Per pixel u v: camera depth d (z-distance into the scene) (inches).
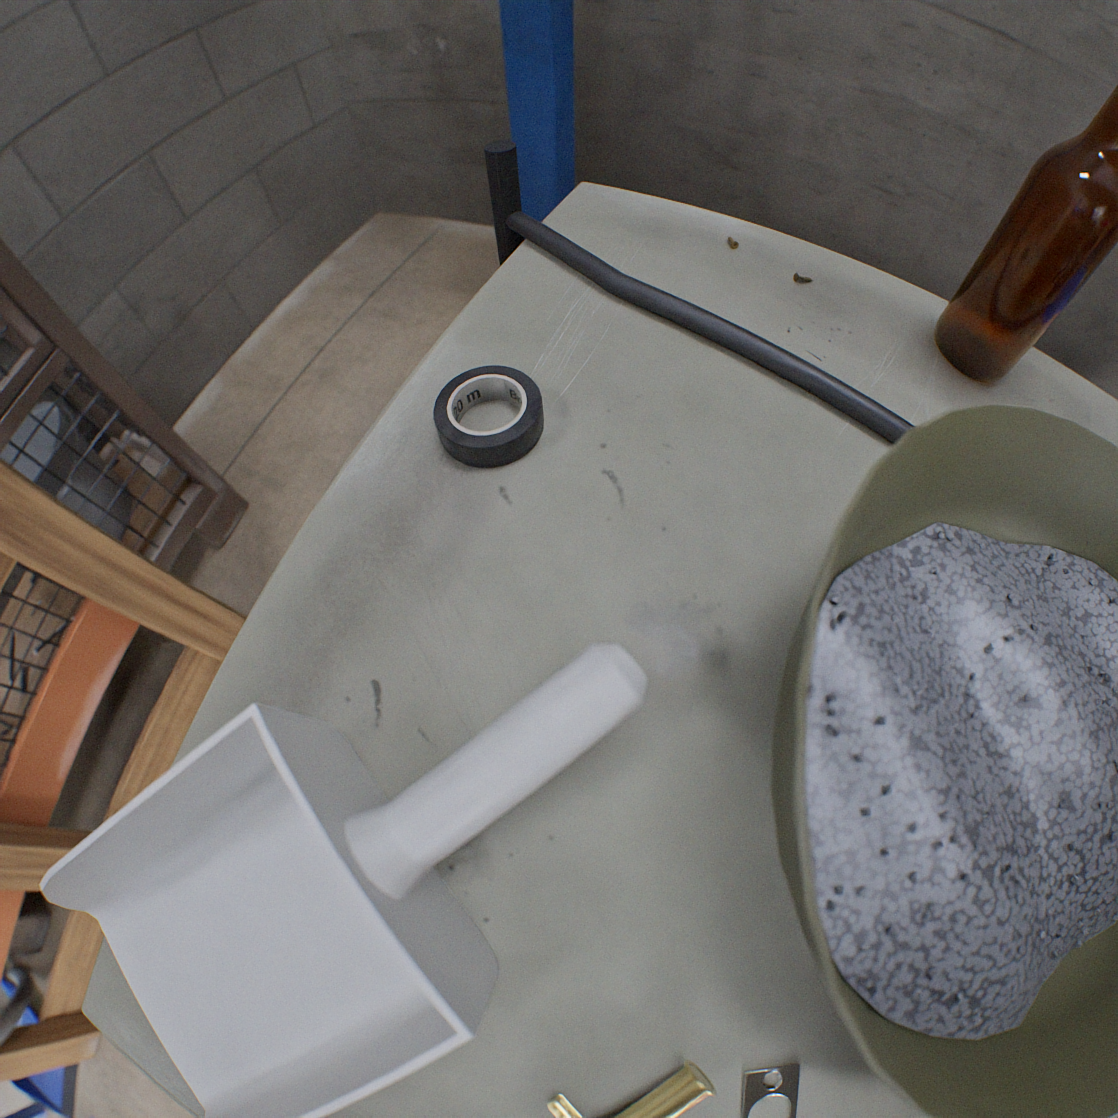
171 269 35.85
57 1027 18.78
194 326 41.43
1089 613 6.93
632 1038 6.29
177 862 6.99
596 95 36.36
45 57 14.81
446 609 9.17
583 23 30.13
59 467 24.11
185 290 38.45
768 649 8.83
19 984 19.38
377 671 8.72
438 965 5.09
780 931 6.93
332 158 46.24
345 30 34.30
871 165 32.28
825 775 6.38
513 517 9.88
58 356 19.34
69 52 16.11
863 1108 5.39
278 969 6.48
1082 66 15.94
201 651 29.30
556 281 12.69
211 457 42.31
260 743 6.50
